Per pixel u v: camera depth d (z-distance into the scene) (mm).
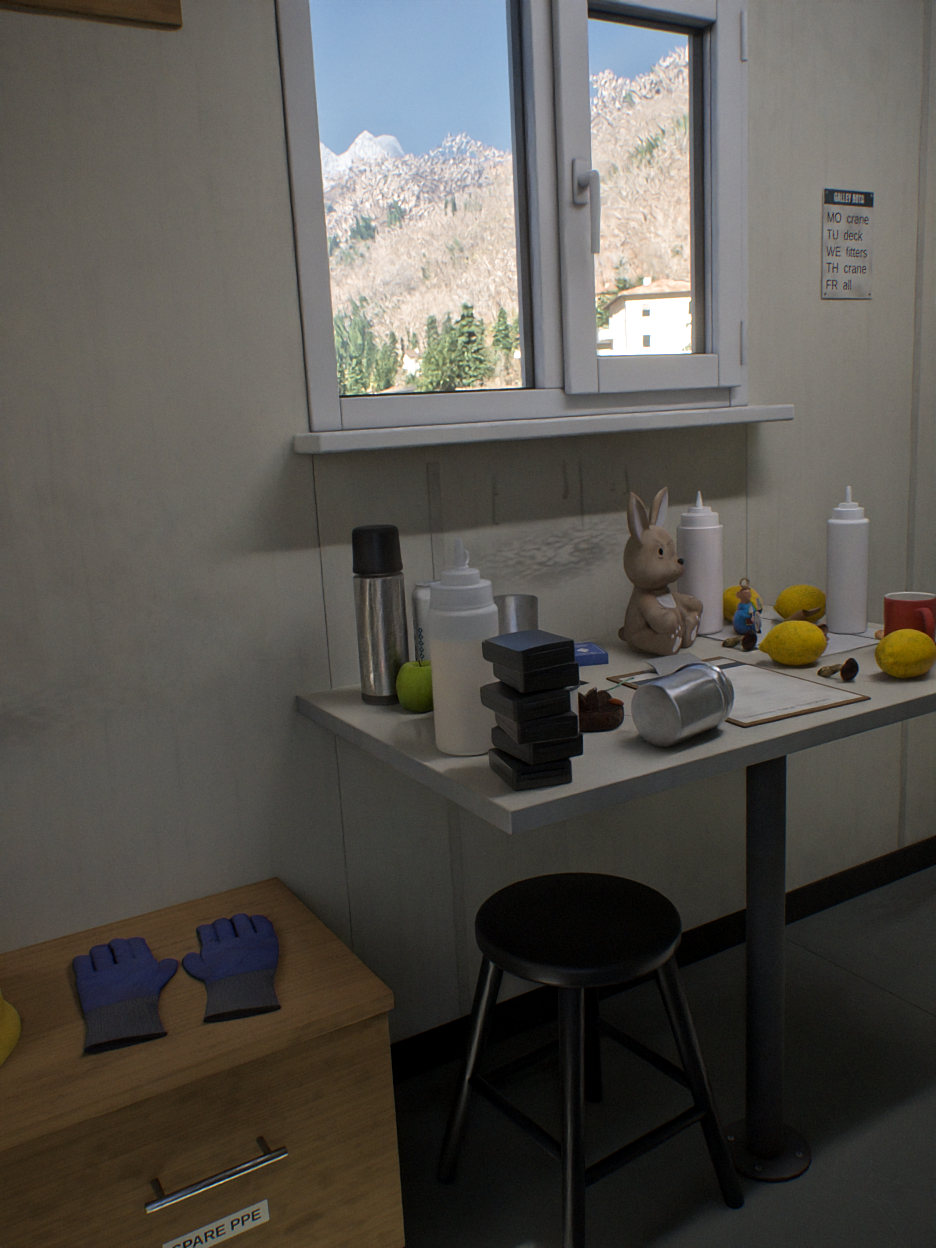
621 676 1639
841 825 2386
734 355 1975
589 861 2014
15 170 1344
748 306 2014
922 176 2205
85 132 1379
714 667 1349
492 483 1778
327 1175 1337
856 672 1545
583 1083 1370
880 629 1881
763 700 1464
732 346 1970
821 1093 1763
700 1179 1584
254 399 1547
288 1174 1307
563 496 1857
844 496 2230
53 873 1499
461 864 1859
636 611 1779
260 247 1519
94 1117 1168
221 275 1497
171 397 1486
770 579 2153
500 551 1807
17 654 1431
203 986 1359
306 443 1544
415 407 1676
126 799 1537
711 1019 1991
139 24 1394
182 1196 1189
